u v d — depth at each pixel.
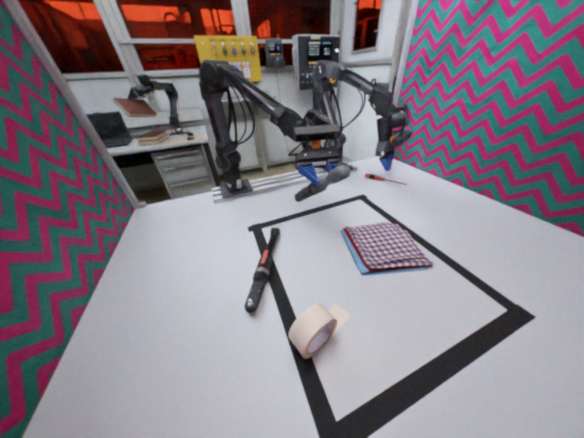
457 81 0.751
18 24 0.483
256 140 2.789
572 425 0.277
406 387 0.317
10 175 0.373
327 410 0.300
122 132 1.883
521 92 0.607
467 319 0.399
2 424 0.275
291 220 0.694
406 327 0.391
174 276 0.517
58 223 0.445
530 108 0.599
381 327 0.393
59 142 0.511
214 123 0.693
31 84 0.475
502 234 0.592
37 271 0.374
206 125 2.472
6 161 0.373
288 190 0.874
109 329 0.413
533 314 0.401
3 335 0.301
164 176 1.916
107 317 0.434
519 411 0.290
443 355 0.350
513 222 0.634
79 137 0.591
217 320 0.418
